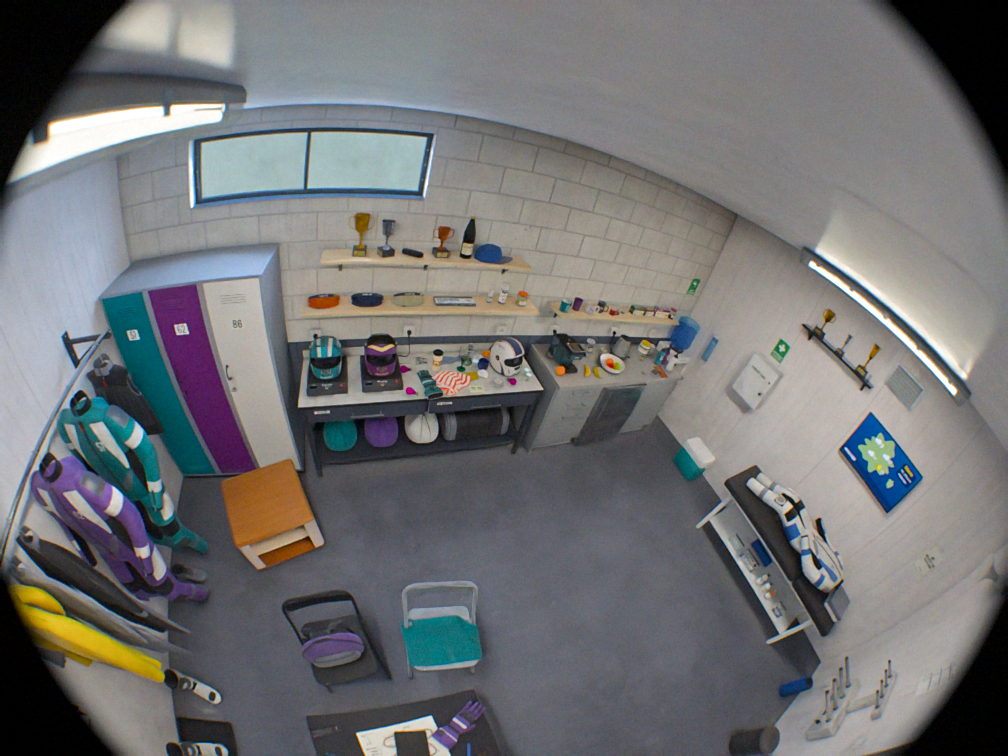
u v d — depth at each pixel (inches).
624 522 120.45
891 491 64.79
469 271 101.05
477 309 100.87
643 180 97.30
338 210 74.91
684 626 90.11
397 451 113.61
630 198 100.67
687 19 3.42
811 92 3.48
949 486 44.72
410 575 89.57
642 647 83.62
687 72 6.12
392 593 83.90
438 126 69.62
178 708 33.80
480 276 103.46
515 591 93.14
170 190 49.75
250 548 67.34
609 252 113.08
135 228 49.35
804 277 96.77
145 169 42.21
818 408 96.25
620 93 11.52
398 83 22.07
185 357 62.18
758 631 88.37
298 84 20.69
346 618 61.36
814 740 34.67
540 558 103.43
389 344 93.20
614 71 8.58
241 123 49.39
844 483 84.50
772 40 2.67
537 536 109.50
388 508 104.36
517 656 77.55
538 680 72.77
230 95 14.25
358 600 79.35
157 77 6.08
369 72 16.57
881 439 70.41
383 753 40.44
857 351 80.41
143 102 5.87
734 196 40.64
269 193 66.95
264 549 72.69
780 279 106.58
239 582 69.82
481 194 86.00
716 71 5.18
